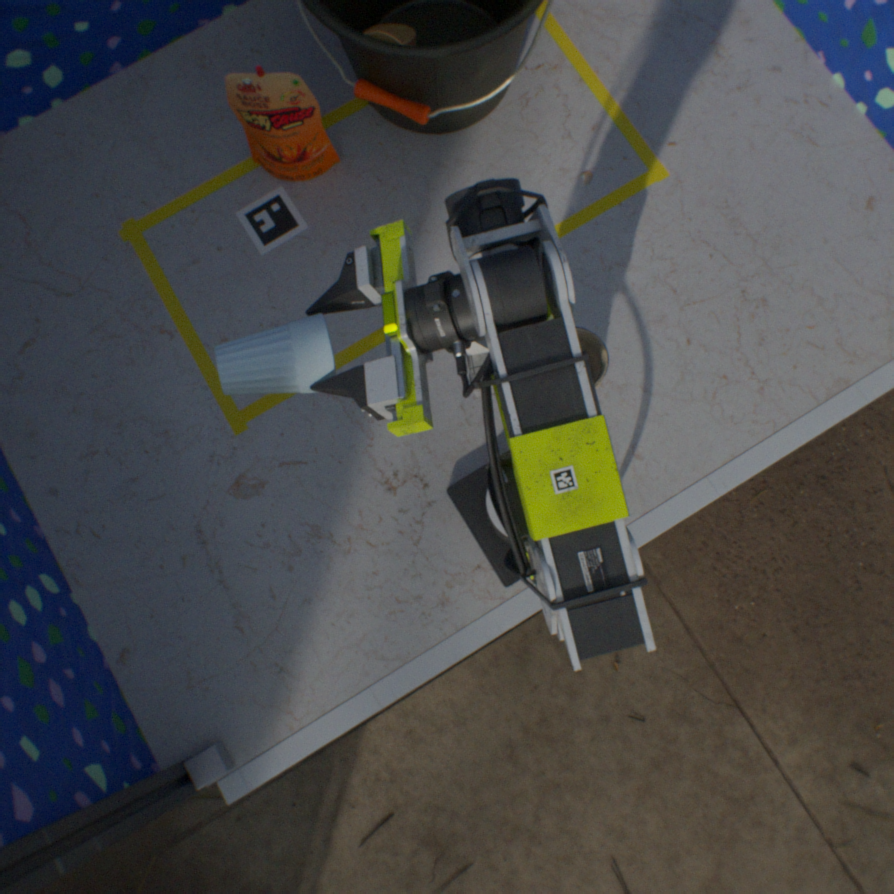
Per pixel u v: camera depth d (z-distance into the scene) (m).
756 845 1.645
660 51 1.151
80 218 1.133
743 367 1.055
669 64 1.147
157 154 1.148
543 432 0.581
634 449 1.039
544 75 1.151
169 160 1.146
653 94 1.138
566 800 1.676
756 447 1.037
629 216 1.103
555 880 1.646
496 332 0.598
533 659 1.734
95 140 1.156
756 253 1.086
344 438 1.056
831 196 1.098
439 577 1.016
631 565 0.584
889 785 1.658
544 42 1.161
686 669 1.718
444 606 1.009
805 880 1.629
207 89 1.166
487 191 0.620
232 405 1.071
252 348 0.698
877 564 1.745
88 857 0.682
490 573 1.015
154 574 1.030
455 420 1.056
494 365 0.603
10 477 1.047
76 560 1.038
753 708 1.698
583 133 1.130
